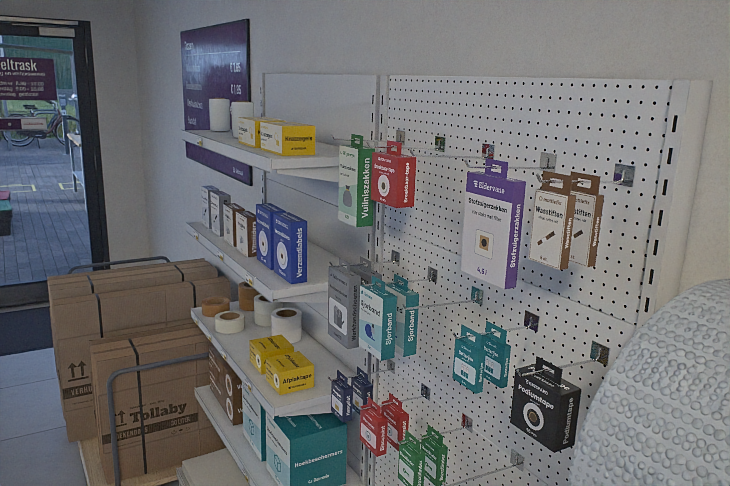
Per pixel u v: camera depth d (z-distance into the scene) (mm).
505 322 1364
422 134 1559
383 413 1652
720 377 593
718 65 956
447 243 1517
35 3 4389
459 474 1576
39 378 3701
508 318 1354
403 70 1692
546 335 1261
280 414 1802
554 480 1285
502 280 1138
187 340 2719
